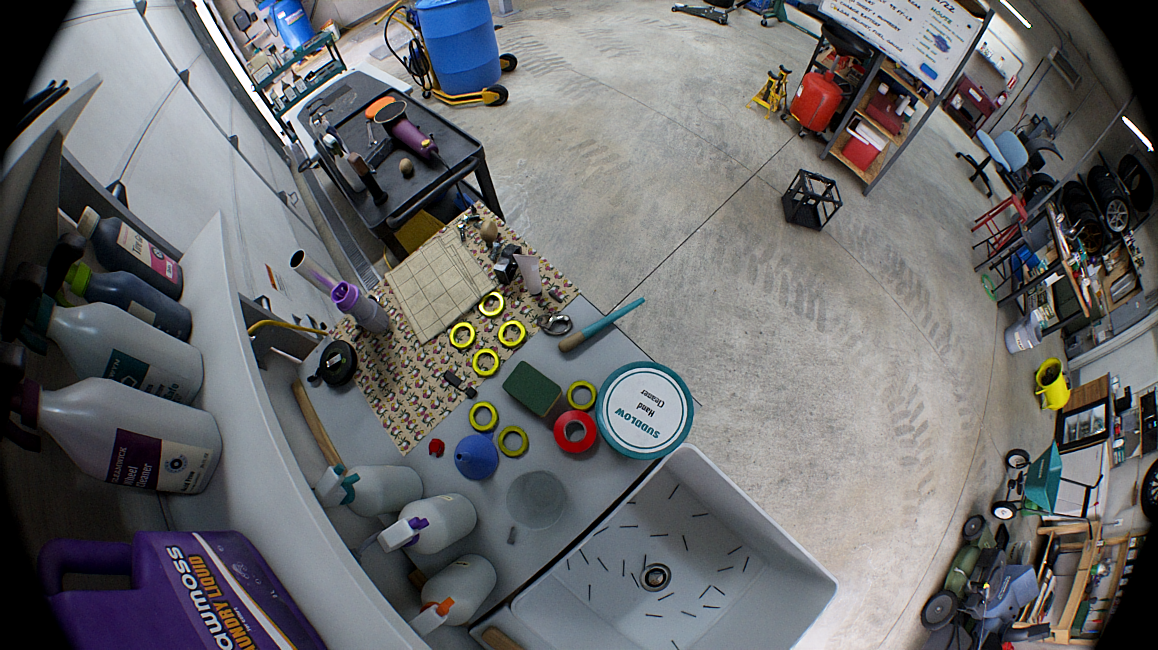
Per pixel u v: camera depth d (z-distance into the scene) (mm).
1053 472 667
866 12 989
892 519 1223
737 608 715
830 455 1385
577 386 651
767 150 2099
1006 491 1103
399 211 883
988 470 1205
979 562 818
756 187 1958
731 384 1530
